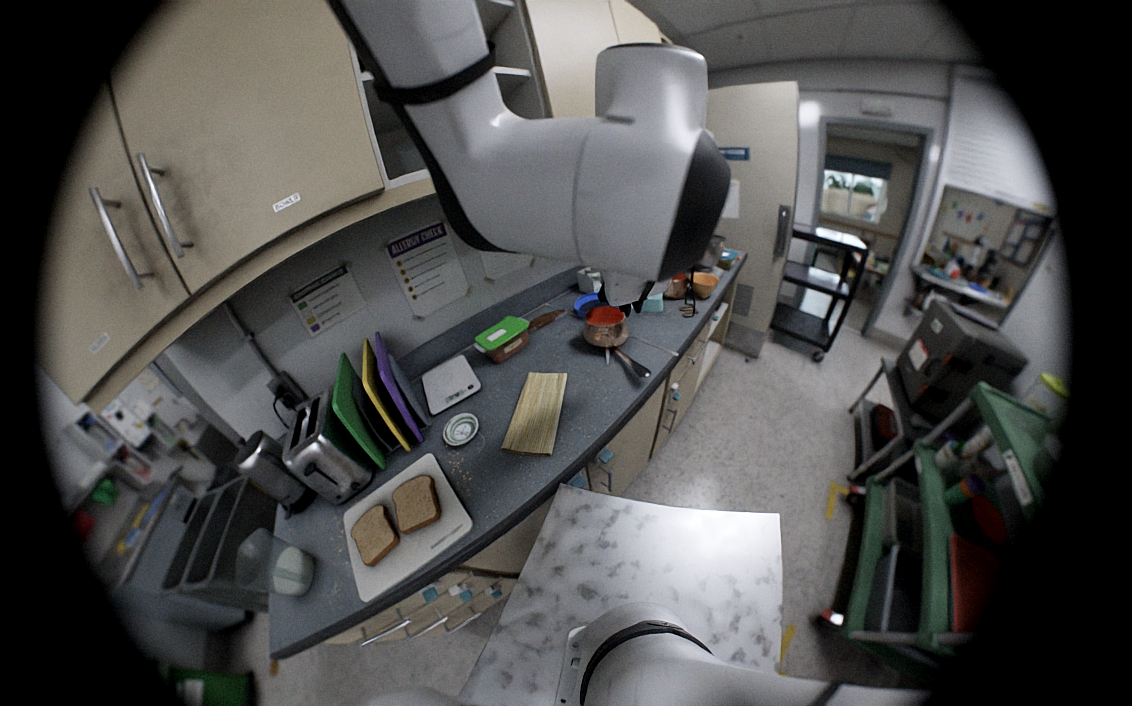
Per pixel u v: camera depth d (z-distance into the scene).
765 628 0.101
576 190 0.093
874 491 0.403
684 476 1.066
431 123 0.077
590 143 0.083
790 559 0.505
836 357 1.269
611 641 0.104
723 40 0.728
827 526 0.516
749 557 0.186
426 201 0.609
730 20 0.510
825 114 0.748
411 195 0.347
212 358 0.274
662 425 0.933
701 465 1.084
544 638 0.166
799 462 0.846
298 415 0.403
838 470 0.683
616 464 0.695
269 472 0.292
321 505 0.364
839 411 0.934
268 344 0.404
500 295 0.911
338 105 0.183
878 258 1.525
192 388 0.226
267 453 0.283
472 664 0.433
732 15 0.463
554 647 0.154
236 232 0.154
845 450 0.736
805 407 1.087
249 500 0.394
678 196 0.077
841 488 0.605
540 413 0.544
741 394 1.373
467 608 0.479
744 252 1.210
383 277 0.607
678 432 1.302
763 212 1.069
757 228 1.156
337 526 0.324
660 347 0.658
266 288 0.368
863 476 0.567
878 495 0.378
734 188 1.136
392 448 0.504
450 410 0.611
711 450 1.135
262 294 0.363
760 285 1.324
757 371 1.482
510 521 0.352
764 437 1.065
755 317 1.460
